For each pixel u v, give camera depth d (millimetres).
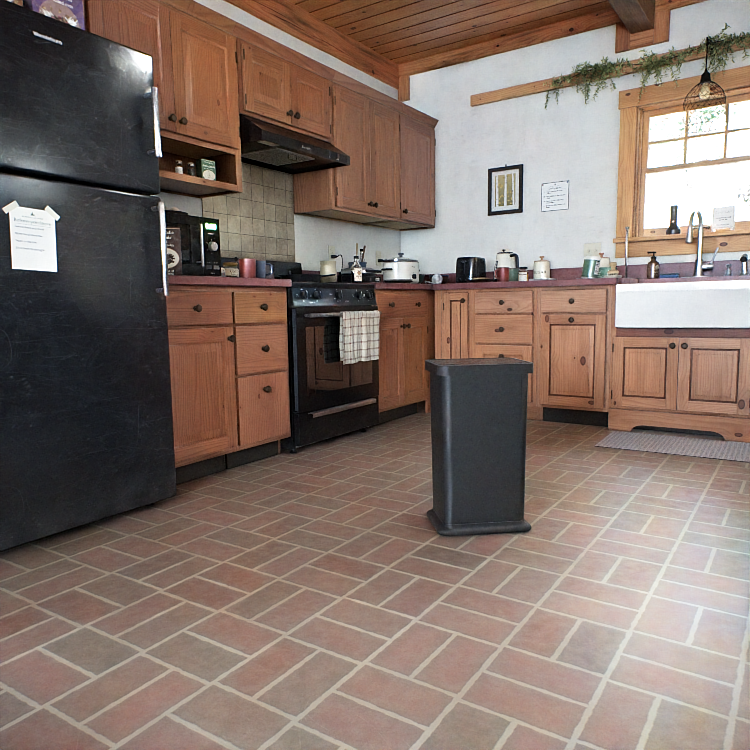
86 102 2156
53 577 1899
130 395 2347
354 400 3727
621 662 1409
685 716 1229
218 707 1272
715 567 1898
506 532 2184
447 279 4797
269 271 3585
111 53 2223
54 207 2082
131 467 2367
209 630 1570
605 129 4330
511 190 4718
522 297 4123
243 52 3298
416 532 2210
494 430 2146
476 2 4097
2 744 1184
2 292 1962
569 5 4169
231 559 2003
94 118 2182
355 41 4632
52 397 2106
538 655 1438
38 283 2050
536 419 4255
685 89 4028
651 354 3731
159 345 2441
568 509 2432
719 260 4039
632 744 1153
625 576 1841
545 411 4215
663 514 2365
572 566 1913
